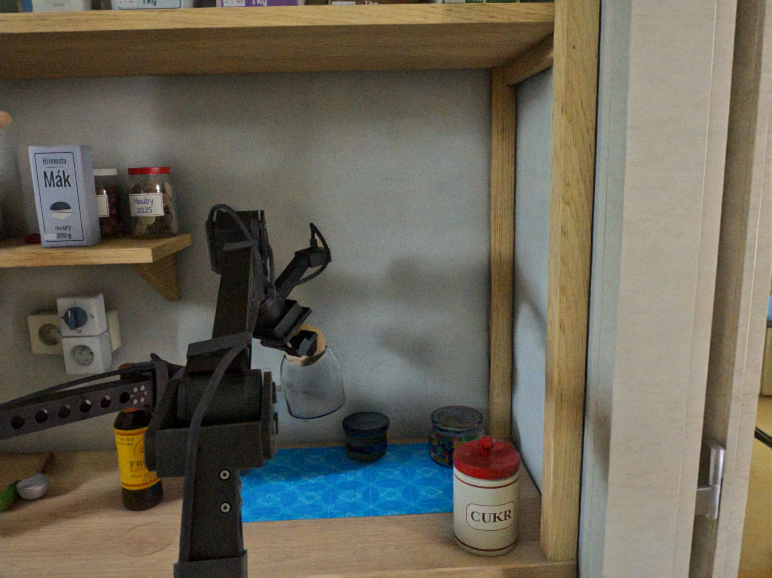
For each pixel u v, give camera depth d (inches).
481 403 45.92
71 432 44.90
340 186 42.18
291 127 41.23
